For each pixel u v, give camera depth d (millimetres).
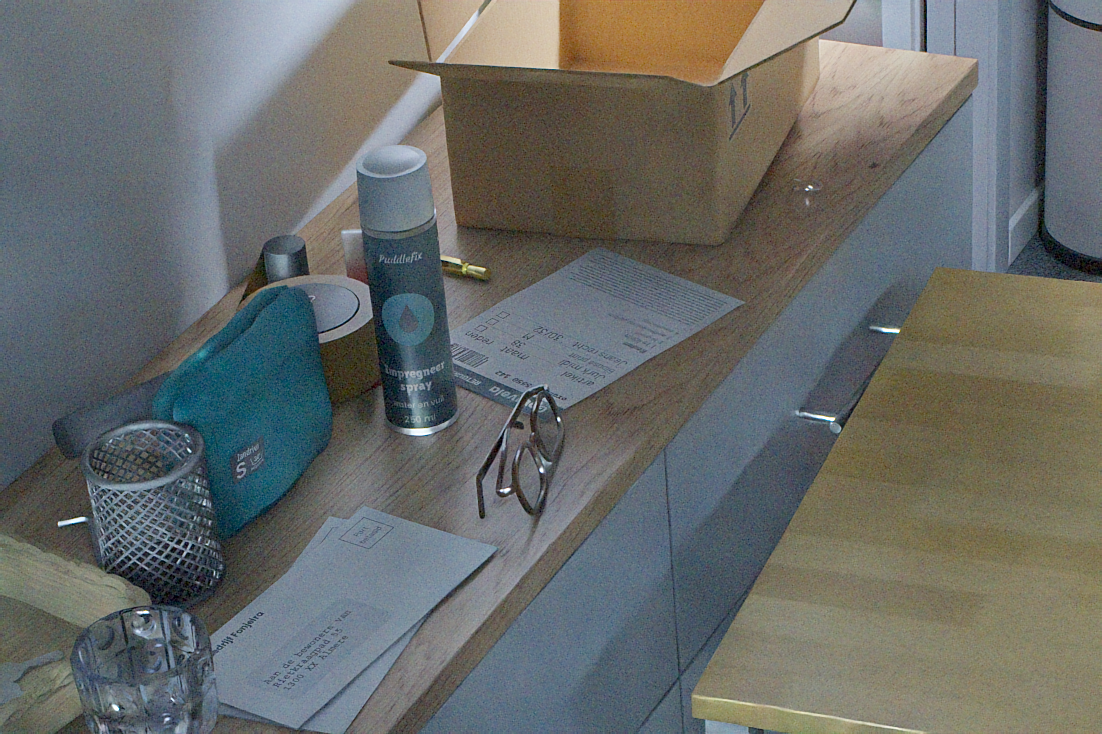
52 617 1932
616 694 2103
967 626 1998
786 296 2210
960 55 3698
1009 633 1987
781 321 2217
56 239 2079
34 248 2059
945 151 2447
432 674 1849
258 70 2255
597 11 2499
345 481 2042
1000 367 2260
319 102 2342
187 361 1951
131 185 2144
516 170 2272
